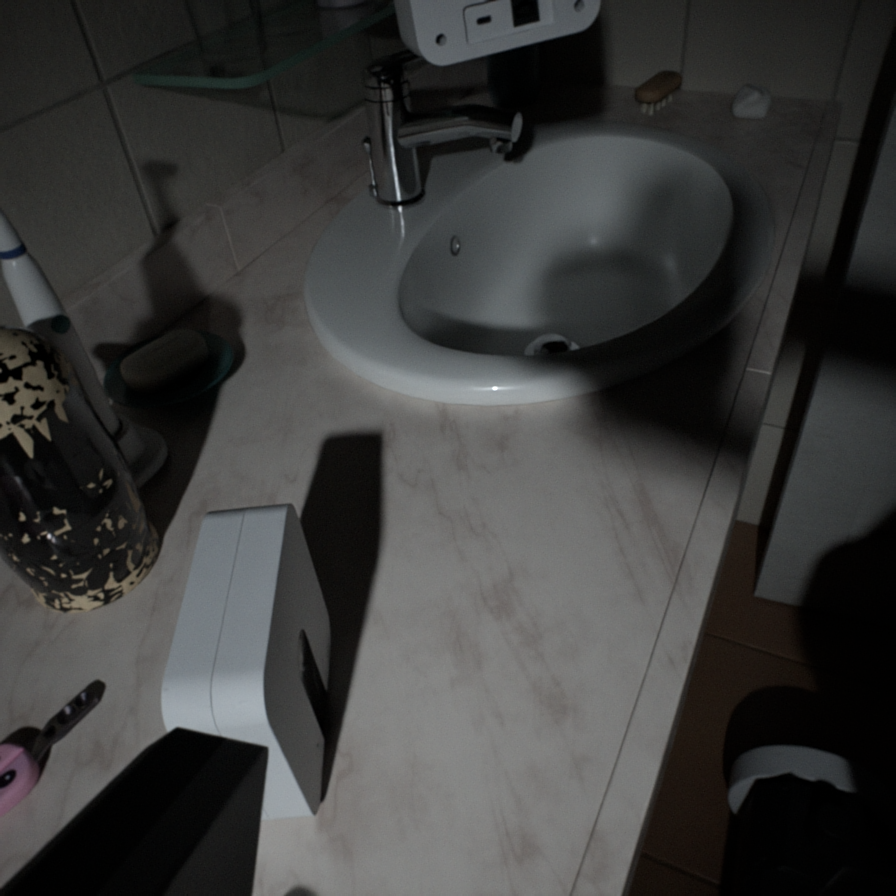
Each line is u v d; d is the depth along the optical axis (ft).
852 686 3.997
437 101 3.414
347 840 1.130
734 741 3.843
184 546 1.608
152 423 1.937
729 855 3.444
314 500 1.675
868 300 3.091
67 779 1.240
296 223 2.711
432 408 1.879
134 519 1.486
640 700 1.254
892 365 3.230
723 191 2.549
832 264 3.634
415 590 1.465
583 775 1.170
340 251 2.394
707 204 2.691
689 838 3.517
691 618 1.362
